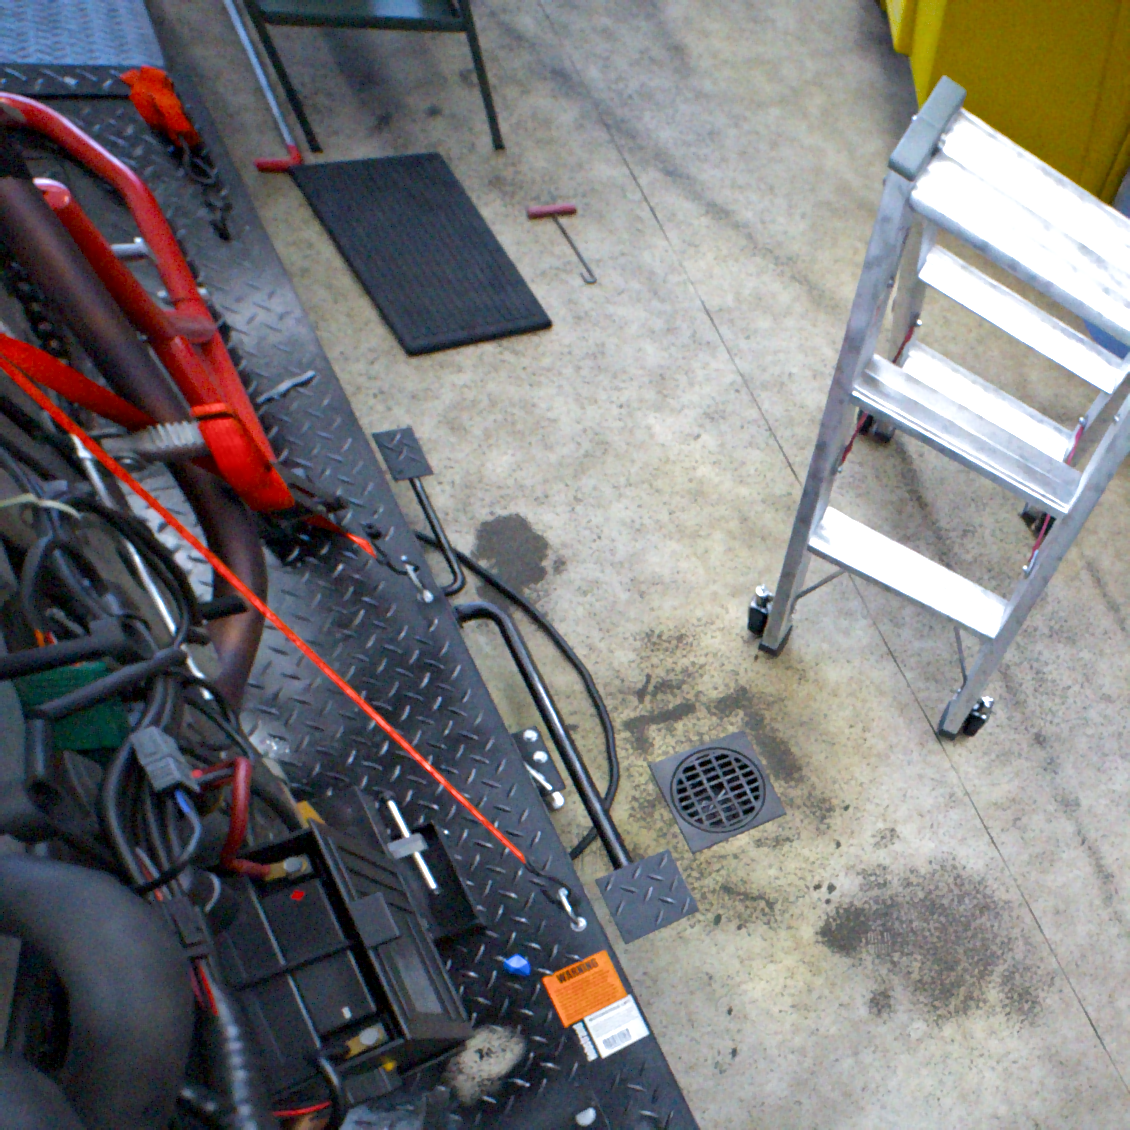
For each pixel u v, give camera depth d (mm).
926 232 1043
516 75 1604
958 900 1435
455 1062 919
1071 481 1106
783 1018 1271
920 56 1680
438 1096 855
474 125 1537
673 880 1073
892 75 2007
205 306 1030
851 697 1474
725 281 1642
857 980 1330
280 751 945
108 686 395
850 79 1948
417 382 1354
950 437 1052
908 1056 1324
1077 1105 1404
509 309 1429
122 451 620
